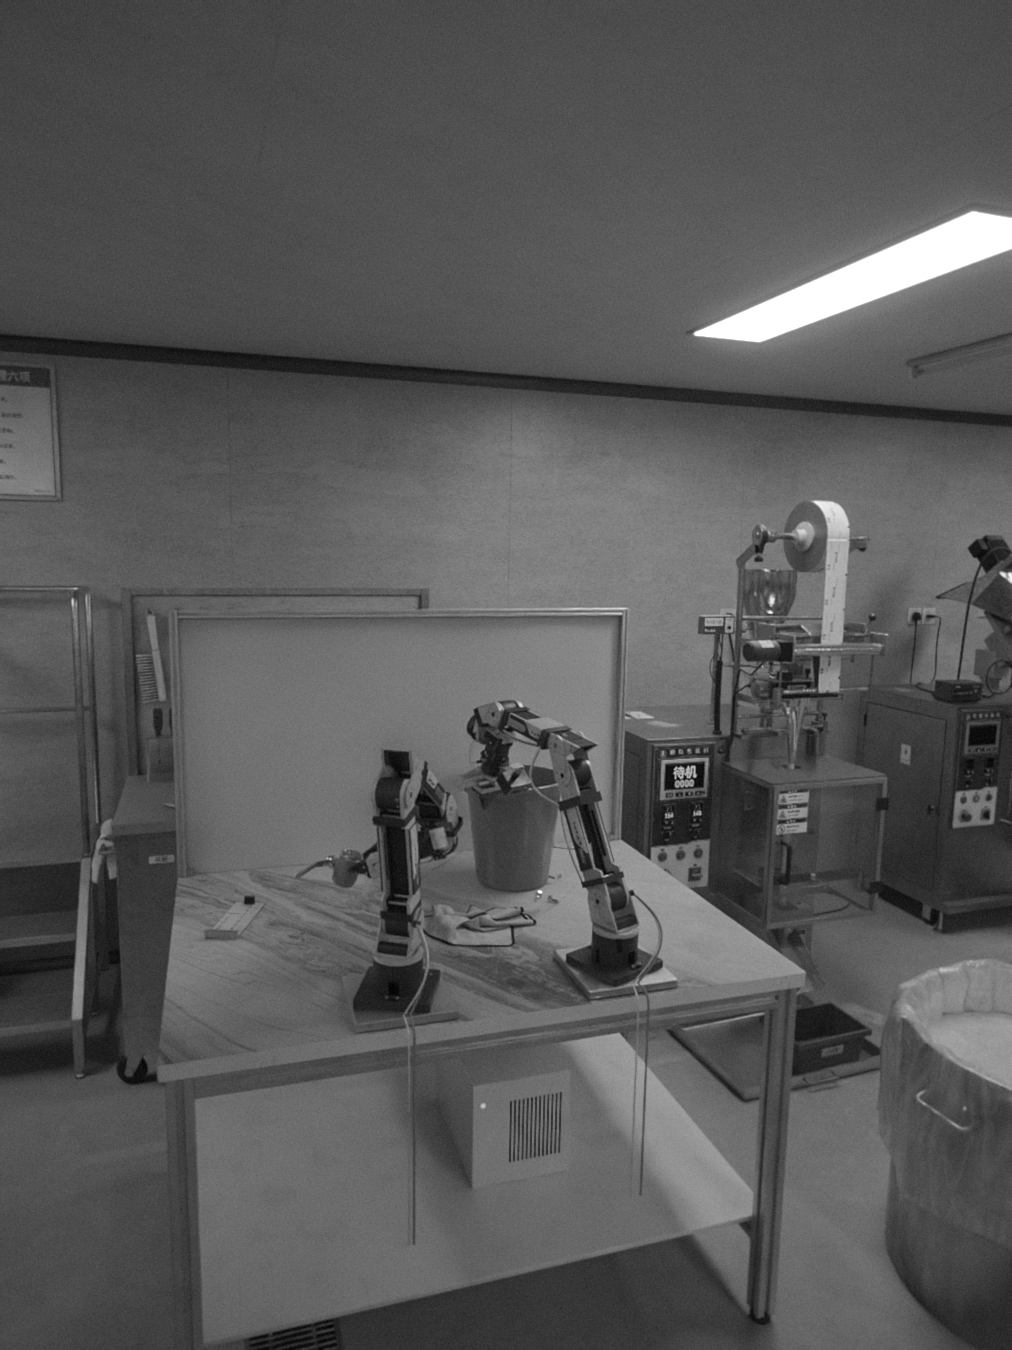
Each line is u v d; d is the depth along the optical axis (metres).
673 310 2.739
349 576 3.715
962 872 3.976
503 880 2.240
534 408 3.858
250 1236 1.871
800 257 2.235
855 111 1.499
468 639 2.470
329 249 2.233
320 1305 1.702
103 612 3.446
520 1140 2.039
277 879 2.308
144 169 1.775
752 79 1.404
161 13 1.254
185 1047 1.523
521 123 1.562
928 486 4.545
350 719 2.403
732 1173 2.086
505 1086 2.008
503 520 3.885
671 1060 2.972
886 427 4.420
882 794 2.983
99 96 1.488
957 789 3.890
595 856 1.860
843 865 4.710
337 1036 1.566
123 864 2.635
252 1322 1.661
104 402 3.348
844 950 3.828
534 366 3.596
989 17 1.231
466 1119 2.050
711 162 1.704
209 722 2.296
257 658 2.310
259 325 3.002
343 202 1.930
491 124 1.567
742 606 3.036
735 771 3.059
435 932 1.980
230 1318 1.669
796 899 3.199
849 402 4.289
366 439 3.660
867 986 3.508
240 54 1.356
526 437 3.865
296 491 3.604
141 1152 2.475
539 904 2.171
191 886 2.251
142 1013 2.711
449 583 3.849
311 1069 1.569
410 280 2.479
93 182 1.841
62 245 2.230
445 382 3.726
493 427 3.815
